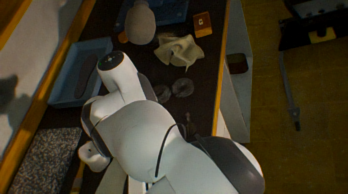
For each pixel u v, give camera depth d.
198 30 1.337
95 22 1.653
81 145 1.200
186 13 1.463
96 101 0.830
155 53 1.347
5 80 1.255
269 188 1.819
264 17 2.625
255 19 2.643
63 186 1.117
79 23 1.625
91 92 1.284
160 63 1.331
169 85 1.243
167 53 1.334
